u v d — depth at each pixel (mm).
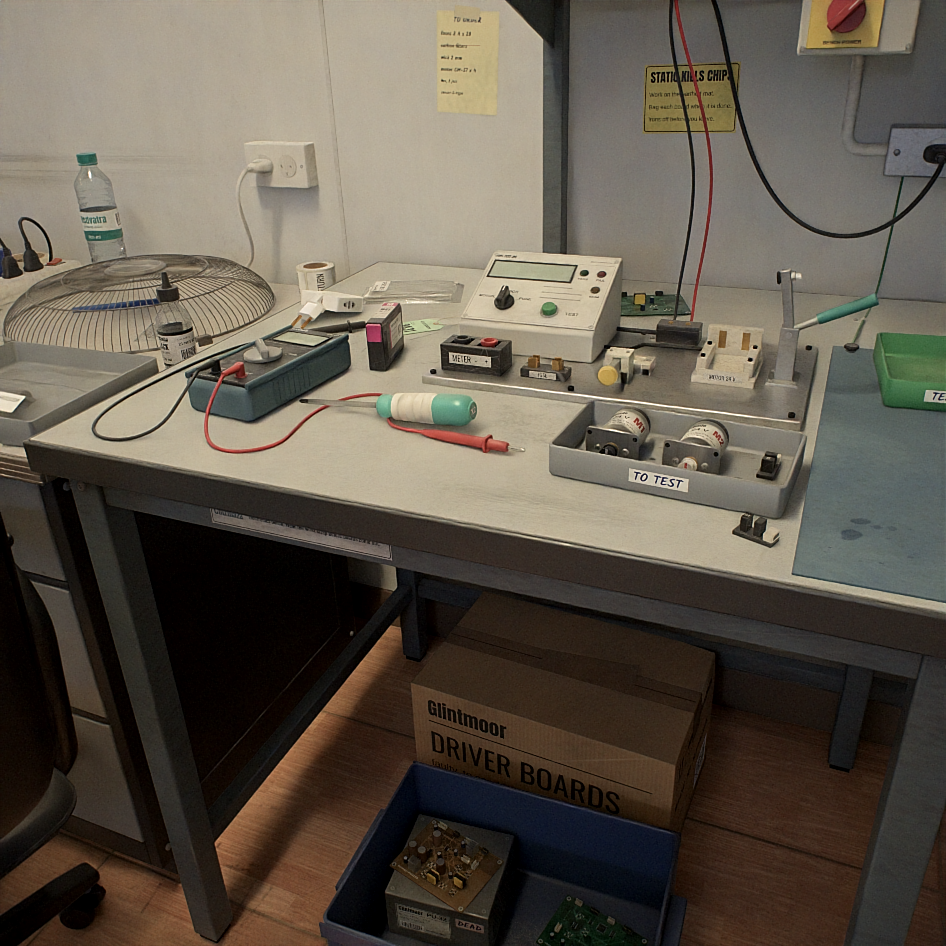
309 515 768
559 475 768
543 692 1342
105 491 911
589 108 1275
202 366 897
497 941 1233
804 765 1506
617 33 1217
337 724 1634
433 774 1312
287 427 887
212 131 1542
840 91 1143
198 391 911
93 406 957
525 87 1298
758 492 688
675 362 982
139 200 1672
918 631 590
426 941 1234
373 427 879
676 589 651
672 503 722
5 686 759
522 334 1004
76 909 1258
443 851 1264
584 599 727
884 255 1197
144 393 984
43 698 839
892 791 684
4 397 1046
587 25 1228
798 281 1266
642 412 799
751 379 908
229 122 1521
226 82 1490
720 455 721
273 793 1493
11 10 1598
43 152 1714
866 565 629
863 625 604
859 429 830
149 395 978
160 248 1703
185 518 880
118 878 1354
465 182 1399
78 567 1054
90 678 1143
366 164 1453
